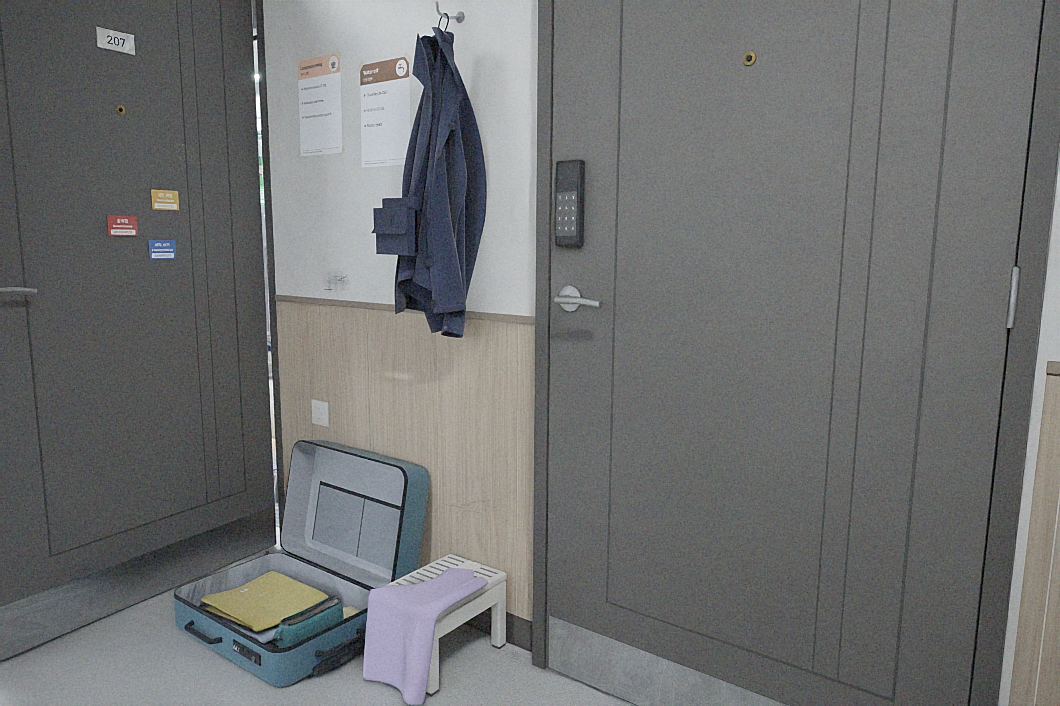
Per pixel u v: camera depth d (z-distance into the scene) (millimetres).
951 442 1362
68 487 2137
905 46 1332
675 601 1751
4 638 2026
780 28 1457
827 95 1420
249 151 2555
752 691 1659
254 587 2325
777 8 1456
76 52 2055
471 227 2039
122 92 2171
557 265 1840
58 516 2121
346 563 2415
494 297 2039
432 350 2204
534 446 1947
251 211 2583
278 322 2651
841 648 1528
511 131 1939
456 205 1960
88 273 2133
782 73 1465
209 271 2464
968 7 1268
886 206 1381
